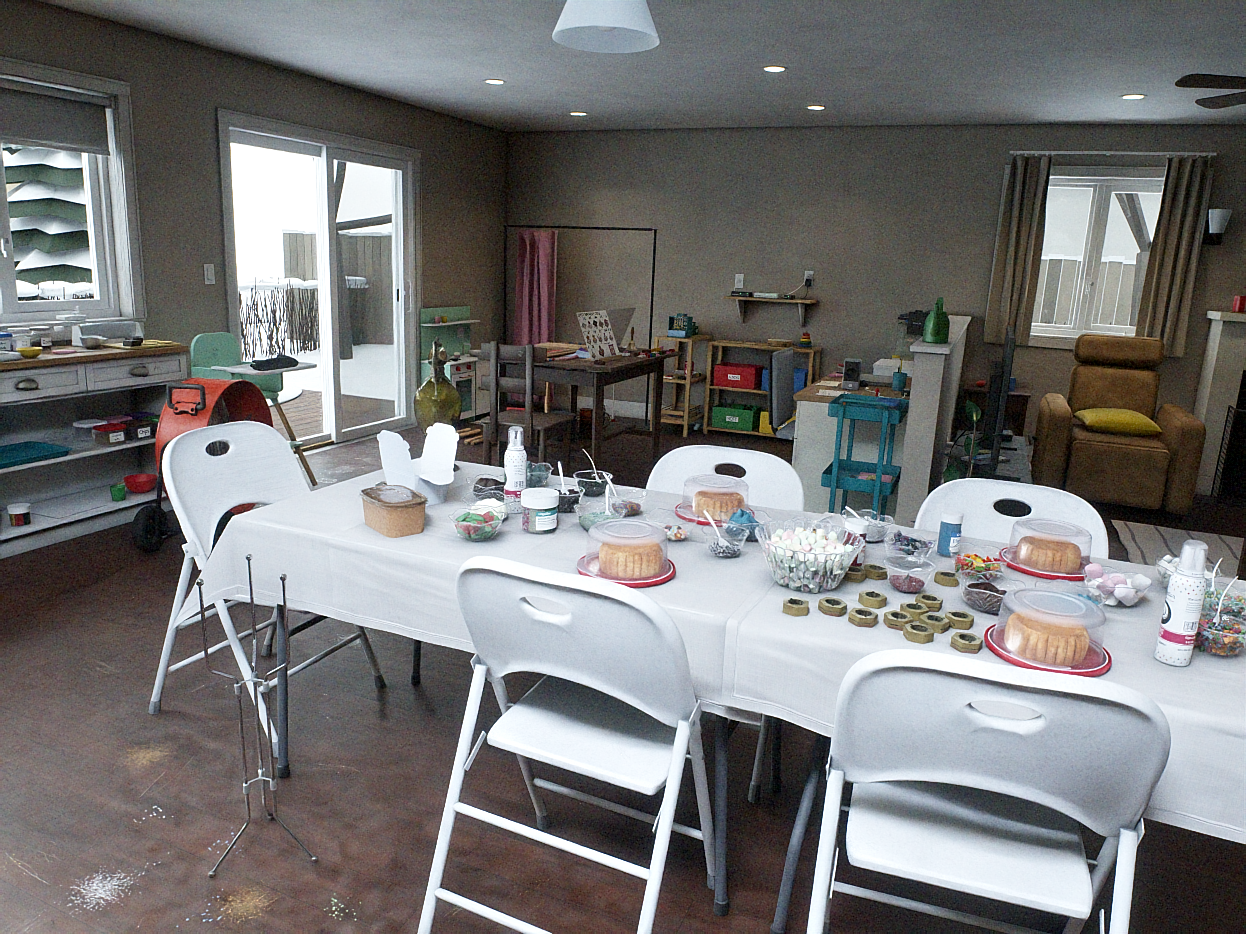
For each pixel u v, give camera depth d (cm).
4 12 368.7
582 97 580.2
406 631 187.2
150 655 287.1
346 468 546.0
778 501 241.2
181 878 185.9
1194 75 343.8
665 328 736.8
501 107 631.9
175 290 470.3
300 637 306.2
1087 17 347.0
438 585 179.6
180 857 192.3
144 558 375.3
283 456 267.4
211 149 479.1
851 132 646.3
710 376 695.8
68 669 274.6
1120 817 127.9
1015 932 157.8
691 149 696.9
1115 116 550.9
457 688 275.4
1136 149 576.0
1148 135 571.6
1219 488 547.7
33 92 387.8
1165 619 141.8
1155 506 499.9
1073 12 341.7
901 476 370.5
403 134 629.8
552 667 156.7
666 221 717.4
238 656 231.2
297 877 188.3
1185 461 488.3
